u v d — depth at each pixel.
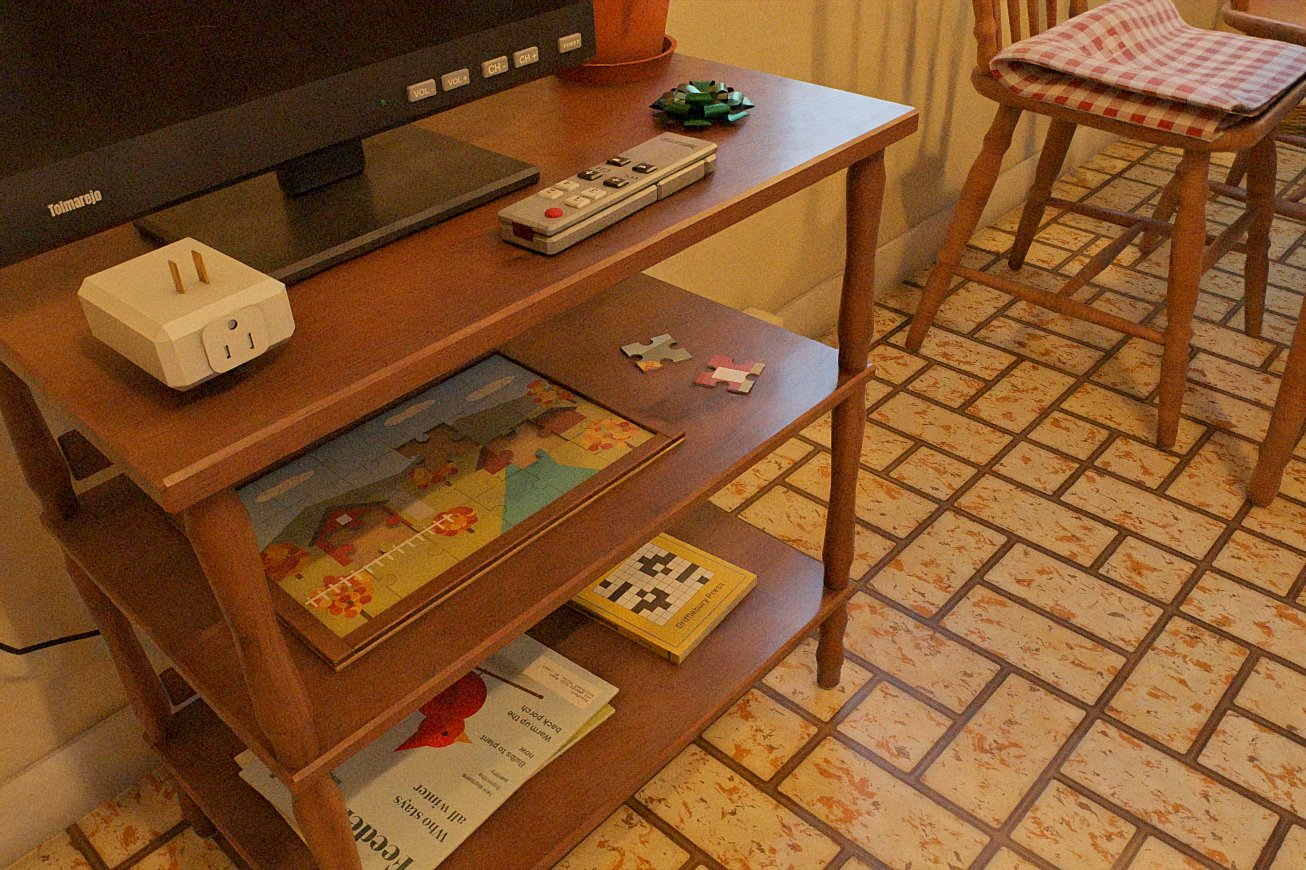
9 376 0.757
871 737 1.139
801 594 1.105
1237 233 1.541
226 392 0.537
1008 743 1.124
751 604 1.096
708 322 1.040
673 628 1.057
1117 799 1.061
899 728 1.147
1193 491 1.446
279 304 0.529
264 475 0.857
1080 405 1.623
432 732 0.968
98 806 1.098
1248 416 1.582
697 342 1.011
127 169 0.587
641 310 1.065
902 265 1.940
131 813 1.093
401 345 0.568
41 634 0.996
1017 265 1.974
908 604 1.297
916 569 1.346
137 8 0.558
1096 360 1.724
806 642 1.254
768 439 0.881
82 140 0.563
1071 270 1.978
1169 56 1.506
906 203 1.893
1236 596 1.282
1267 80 1.419
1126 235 1.725
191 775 0.947
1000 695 1.177
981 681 1.194
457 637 0.713
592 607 1.085
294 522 0.808
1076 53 1.382
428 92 0.708
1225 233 1.533
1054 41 1.435
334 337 0.578
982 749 1.119
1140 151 2.441
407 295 0.614
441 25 0.700
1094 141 2.392
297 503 0.826
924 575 1.337
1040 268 1.989
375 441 0.890
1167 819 1.039
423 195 0.701
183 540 0.805
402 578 0.753
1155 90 1.284
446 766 0.937
